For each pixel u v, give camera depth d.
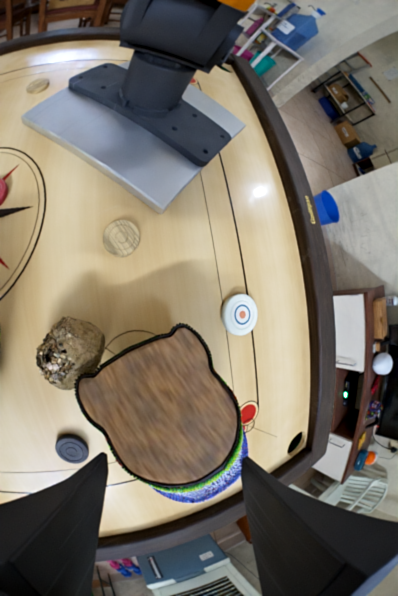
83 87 0.121
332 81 1.648
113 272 0.161
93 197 0.154
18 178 0.123
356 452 0.804
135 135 0.156
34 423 0.122
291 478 0.223
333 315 0.257
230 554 0.758
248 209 0.222
